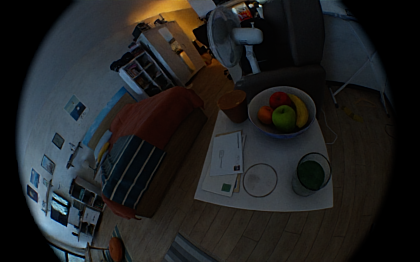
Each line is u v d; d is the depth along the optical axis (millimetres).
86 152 1611
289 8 185
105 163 1035
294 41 309
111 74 1824
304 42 292
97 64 1480
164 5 1724
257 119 365
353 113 458
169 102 1085
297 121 251
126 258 694
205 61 3305
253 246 483
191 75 2950
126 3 767
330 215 314
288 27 271
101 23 789
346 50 307
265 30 567
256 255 428
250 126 415
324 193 161
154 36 1898
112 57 1708
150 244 779
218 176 358
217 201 310
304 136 276
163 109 1048
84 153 1571
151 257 662
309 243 294
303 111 246
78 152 1451
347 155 414
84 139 1557
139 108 1553
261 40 459
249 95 652
